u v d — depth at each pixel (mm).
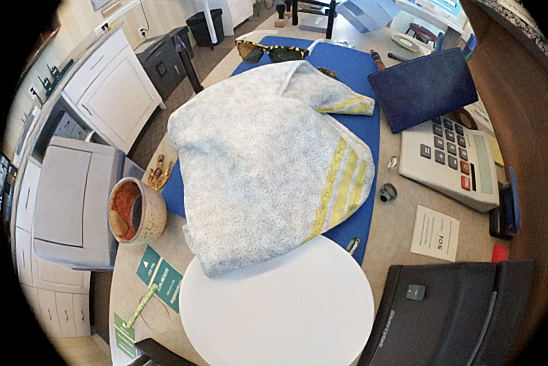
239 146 179
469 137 232
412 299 116
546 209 84
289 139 200
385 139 254
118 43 558
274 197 179
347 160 198
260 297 172
